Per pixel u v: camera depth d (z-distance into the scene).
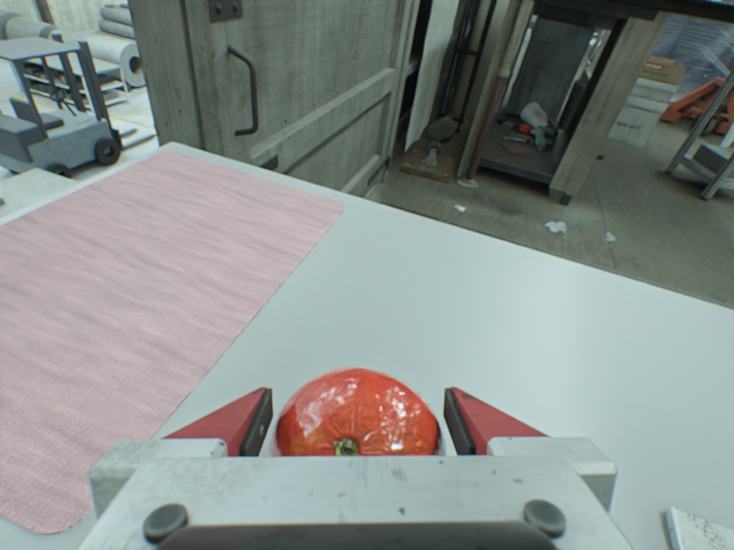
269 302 0.356
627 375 0.349
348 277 0.398
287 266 0.394
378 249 0.442
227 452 0.096
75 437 0.243
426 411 0.128
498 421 0.110
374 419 0.117
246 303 0.348
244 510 0.062
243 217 0.448
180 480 0.068
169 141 0.799
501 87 1.931
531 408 0.309
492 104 1.984
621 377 0.346
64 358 0.283
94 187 0.453
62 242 0.375
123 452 0.087
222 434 0.101
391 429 0.116
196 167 0.521
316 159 1.283
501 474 0.070
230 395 0.282
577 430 0.299
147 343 0.302
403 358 0.329
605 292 0.439
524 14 1.741
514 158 2.284
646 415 0.319
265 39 0.829
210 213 0.445
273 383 0.294
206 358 0.299
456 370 0.327
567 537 0.058
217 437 0.100
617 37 2.419
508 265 0.453
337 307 0.364
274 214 0.462
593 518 0.061
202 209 0.449
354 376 0.131
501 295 0.410
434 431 0.125
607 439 0.297
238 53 0.685
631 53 1.754
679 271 1.883
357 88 1.393
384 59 1.615
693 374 0.361
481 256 0.460
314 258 0.414
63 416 0.252
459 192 2.199
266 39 0.832
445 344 0.347
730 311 0.445
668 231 2.189
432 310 0.378
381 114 1.830
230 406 0.119
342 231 0.459
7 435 0.239
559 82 3.091
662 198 2.536
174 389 0.276
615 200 2.410
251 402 0.122
